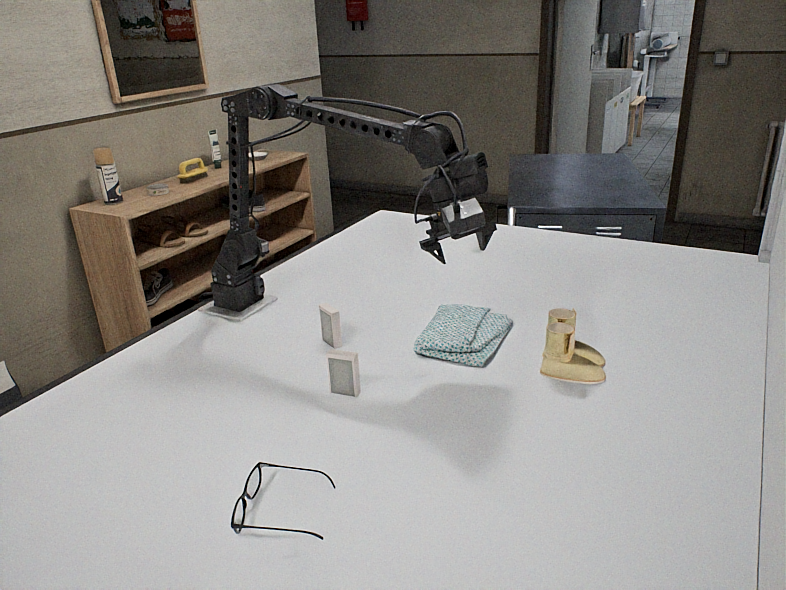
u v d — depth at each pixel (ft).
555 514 3.074
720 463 3.358
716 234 13.624
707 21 12.772
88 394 4.248
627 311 5.047
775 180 5.633
